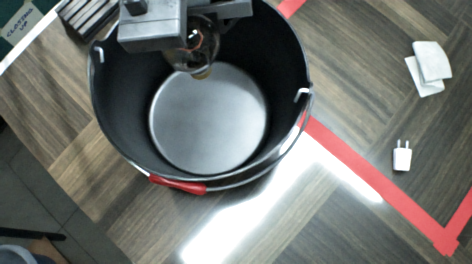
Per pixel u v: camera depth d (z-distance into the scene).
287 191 0.778
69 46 0.870
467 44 0.846
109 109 0.644
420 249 0.740
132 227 0.770
